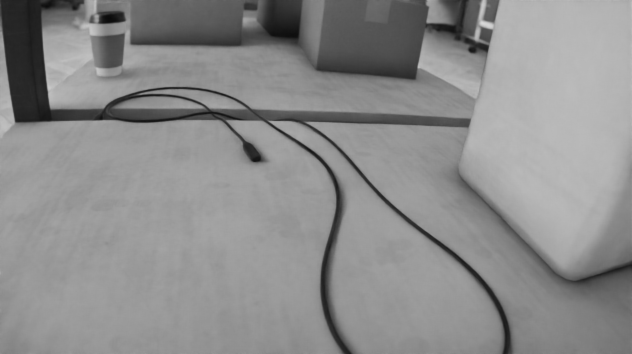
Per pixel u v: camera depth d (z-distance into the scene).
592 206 0.242
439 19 4.385
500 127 0.340
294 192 0.352
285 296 0.239
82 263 0.233
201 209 0.310
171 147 0.401
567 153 0.264
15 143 0.363
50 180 0.312
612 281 0.277
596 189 0.238
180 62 0.730
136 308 0.210
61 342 0.176
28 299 0.195
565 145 0.266
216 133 0.446
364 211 0.338
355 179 0.388
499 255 0.300
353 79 0.750
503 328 0.229
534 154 0.299
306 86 0.664
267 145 0.433
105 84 0.569
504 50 0.329
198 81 0.625
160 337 0.195
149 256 0.252
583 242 0.251
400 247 0.298
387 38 0.772
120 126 0.433
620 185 0.225
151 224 0.283
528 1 0.293
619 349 0.210
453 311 0.241
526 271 0.284
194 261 0.255
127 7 3.444
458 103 0.703
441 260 0.288
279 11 1.077
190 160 0.381
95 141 0.391
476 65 2.484
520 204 0.315
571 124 0.259
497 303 0.245
